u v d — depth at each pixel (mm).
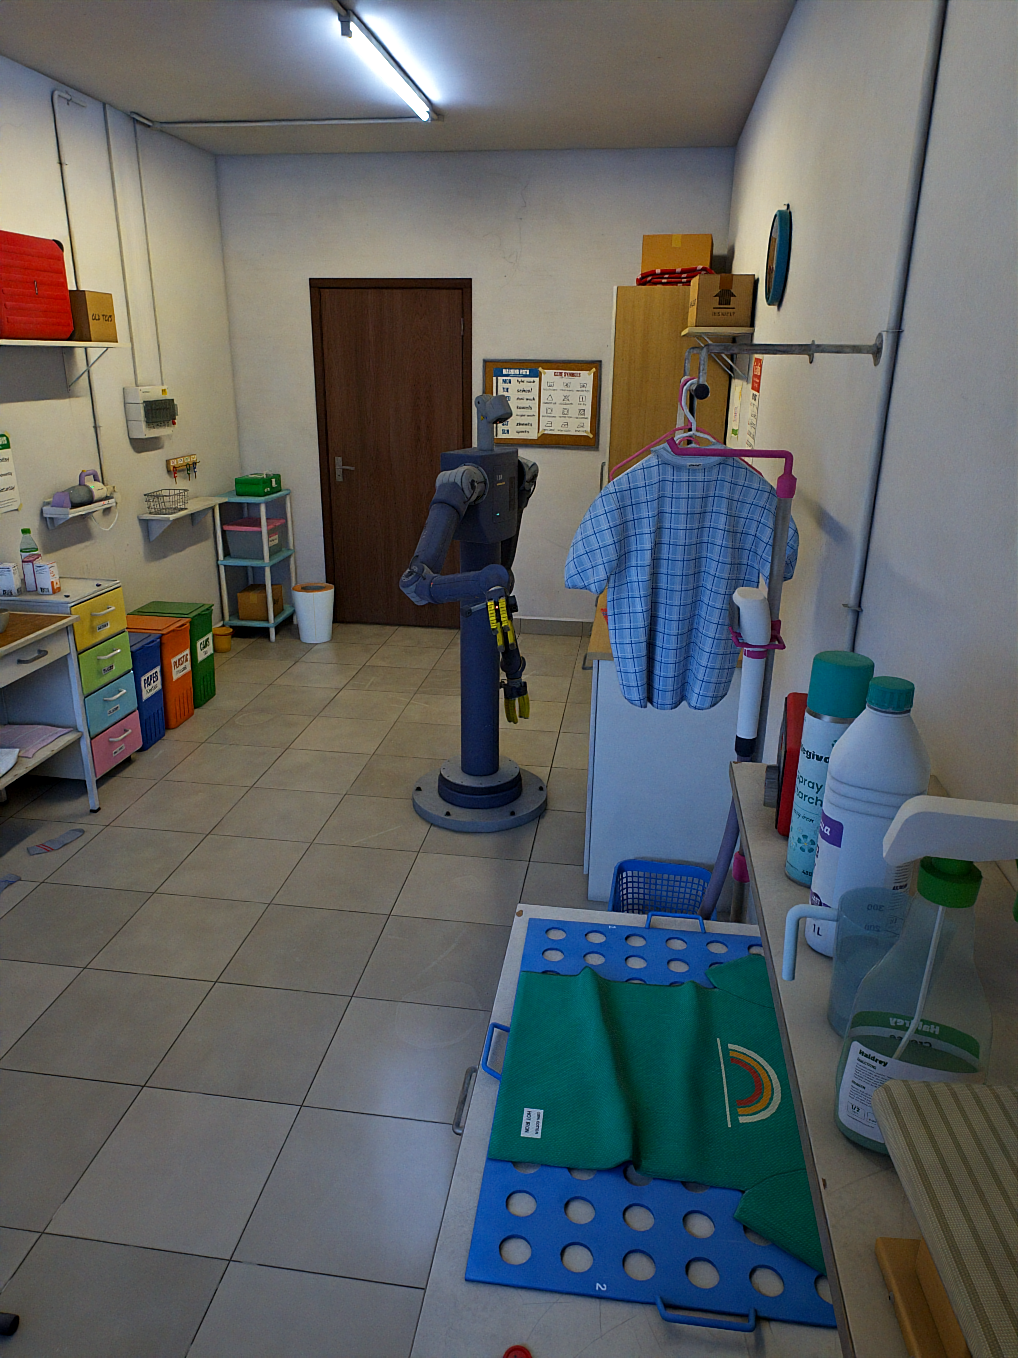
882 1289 525
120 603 3758
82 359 4136
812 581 2078
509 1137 1067
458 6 2966
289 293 5449
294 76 3739
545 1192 1003
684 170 4949
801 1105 655
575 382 5376
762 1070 1173
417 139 4806
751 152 4023
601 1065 1154
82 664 3535
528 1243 949
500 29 3171
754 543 1919
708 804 2847
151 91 3981
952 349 1217
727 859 1591
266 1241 1847
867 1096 601
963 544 1133
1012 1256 430
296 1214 1906
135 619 4340
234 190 5304
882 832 759
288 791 3744
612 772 2858
